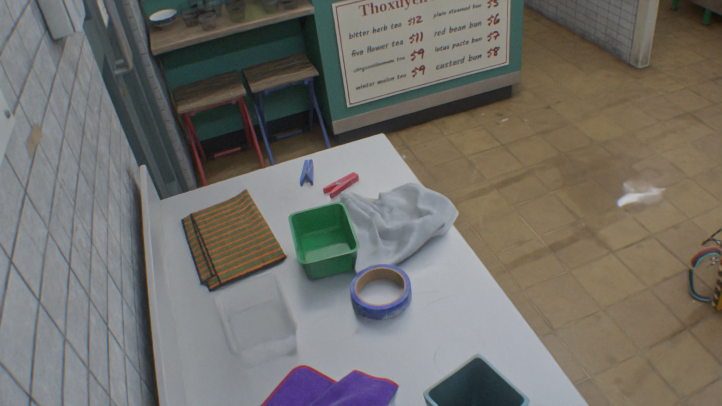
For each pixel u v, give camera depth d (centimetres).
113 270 71.6
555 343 174.3
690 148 244.6
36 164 53.6
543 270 198.8
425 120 283.9
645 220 212.2
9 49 53.6
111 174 87.8
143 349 73.6
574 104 283.0
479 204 230.5
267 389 74.9
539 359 73.9
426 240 92.7
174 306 88.4
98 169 80.0
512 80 283.2
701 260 192.6
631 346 169.4
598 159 245.3
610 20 314.2
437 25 249.5
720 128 254.4
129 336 68.9
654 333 171.8
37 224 49.4
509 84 284.1
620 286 188.7
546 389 70.2
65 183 61.9
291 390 74.2
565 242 208.3
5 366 34.8
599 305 183.6
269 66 253.2
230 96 234.7
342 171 111.9
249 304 87.3
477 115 283.6
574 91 293.1
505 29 263.2
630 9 295.2
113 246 75.5
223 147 283.6
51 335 44.6
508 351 75.5
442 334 79.0
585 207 221.9
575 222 215.9
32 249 46.4
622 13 302.5
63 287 51.3
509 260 204.5
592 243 206.2
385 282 87.9
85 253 61.7
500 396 64.5
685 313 175.9
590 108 278.6
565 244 207.5
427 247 92.9
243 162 273.2
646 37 295.0
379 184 107.4
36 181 52.3
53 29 71.1
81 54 89.2
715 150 241.5
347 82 250.5
